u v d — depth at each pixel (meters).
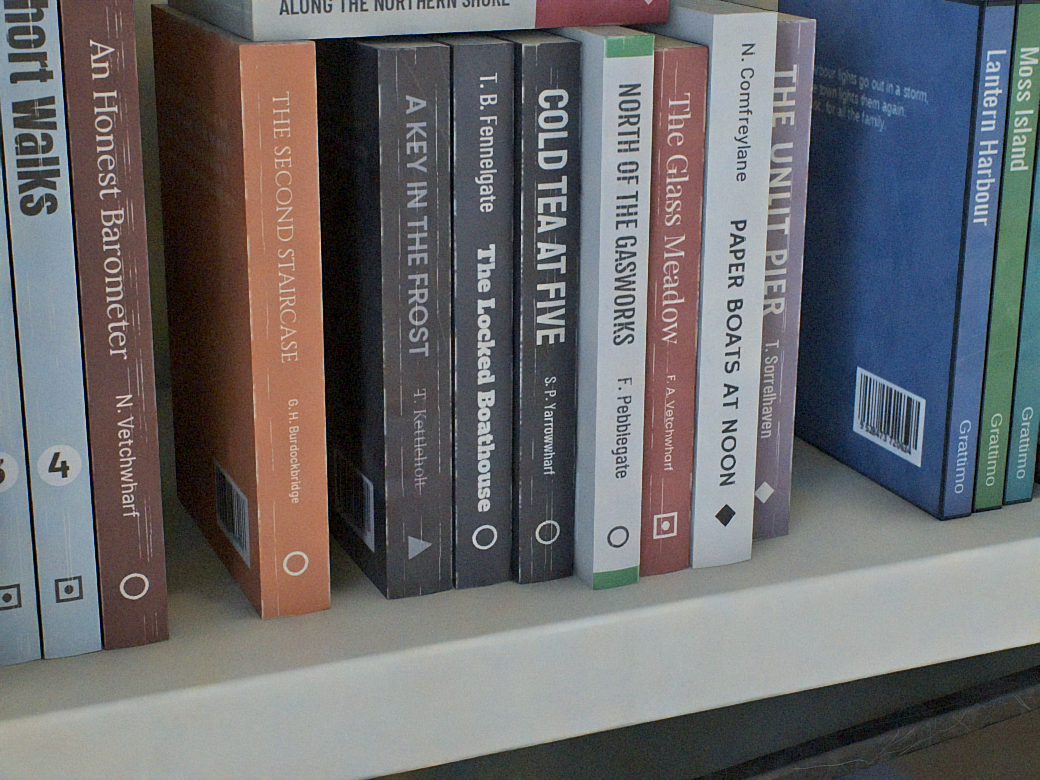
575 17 0.592
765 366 0.649
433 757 0.595
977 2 0.633
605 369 0.603
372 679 0.578
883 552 0.660
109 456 0.562
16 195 0.529
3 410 0.546
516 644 0.596
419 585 0.619
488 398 0.609
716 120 0.596
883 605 0.652
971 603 0.668
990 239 0.659
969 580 0.664
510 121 0.584
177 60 0.621
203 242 0.617
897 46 0.678
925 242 0.676
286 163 0.560
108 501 0.566
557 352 0.609
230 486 0.622
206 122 0.593
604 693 0.615
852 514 0.695
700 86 0.592
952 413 0.675
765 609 0.632
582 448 0.621
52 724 0.540
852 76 0.708
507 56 0.577
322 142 0.625
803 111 0.626
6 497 0.554
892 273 0.698
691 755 1.019
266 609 0.601
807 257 0.753
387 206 0.577
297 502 0.594
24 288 0.538
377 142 0.572
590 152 0.588
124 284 0.548
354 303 0.613
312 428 0.589
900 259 0.692
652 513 0.631
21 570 0.563
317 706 0.573
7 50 0.517
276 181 0.560
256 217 0.562
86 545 0.568
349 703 0.577
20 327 0.541
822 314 0.747
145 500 0.570
